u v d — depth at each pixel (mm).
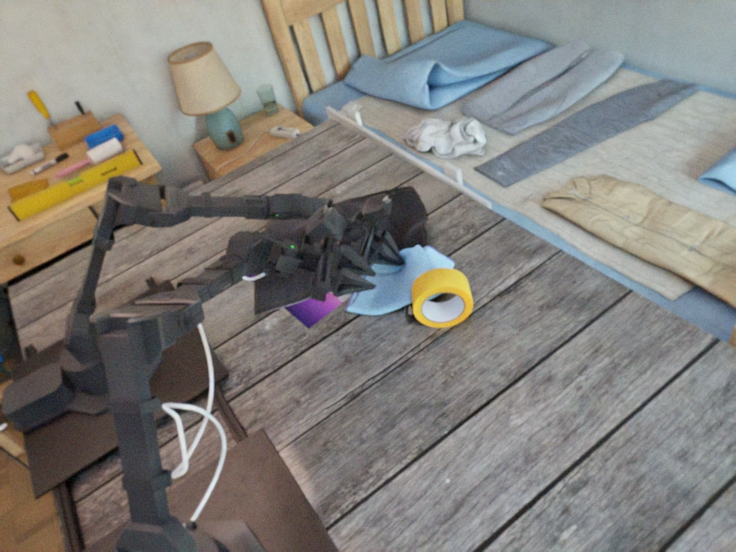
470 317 1071
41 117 2001
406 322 1097
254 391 1057
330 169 1567
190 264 1391
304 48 2338
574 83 1918
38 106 1902
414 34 2587
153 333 636
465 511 812
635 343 950
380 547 802
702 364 896
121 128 2015
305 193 1508
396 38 2547
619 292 1035
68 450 1021
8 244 1639
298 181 1559
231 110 2176
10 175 1931
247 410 1029
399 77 2070
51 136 1943
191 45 2058
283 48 2270
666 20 1870
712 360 897
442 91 2111
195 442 740
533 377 946
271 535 823
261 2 2203
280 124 2275
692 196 1462
